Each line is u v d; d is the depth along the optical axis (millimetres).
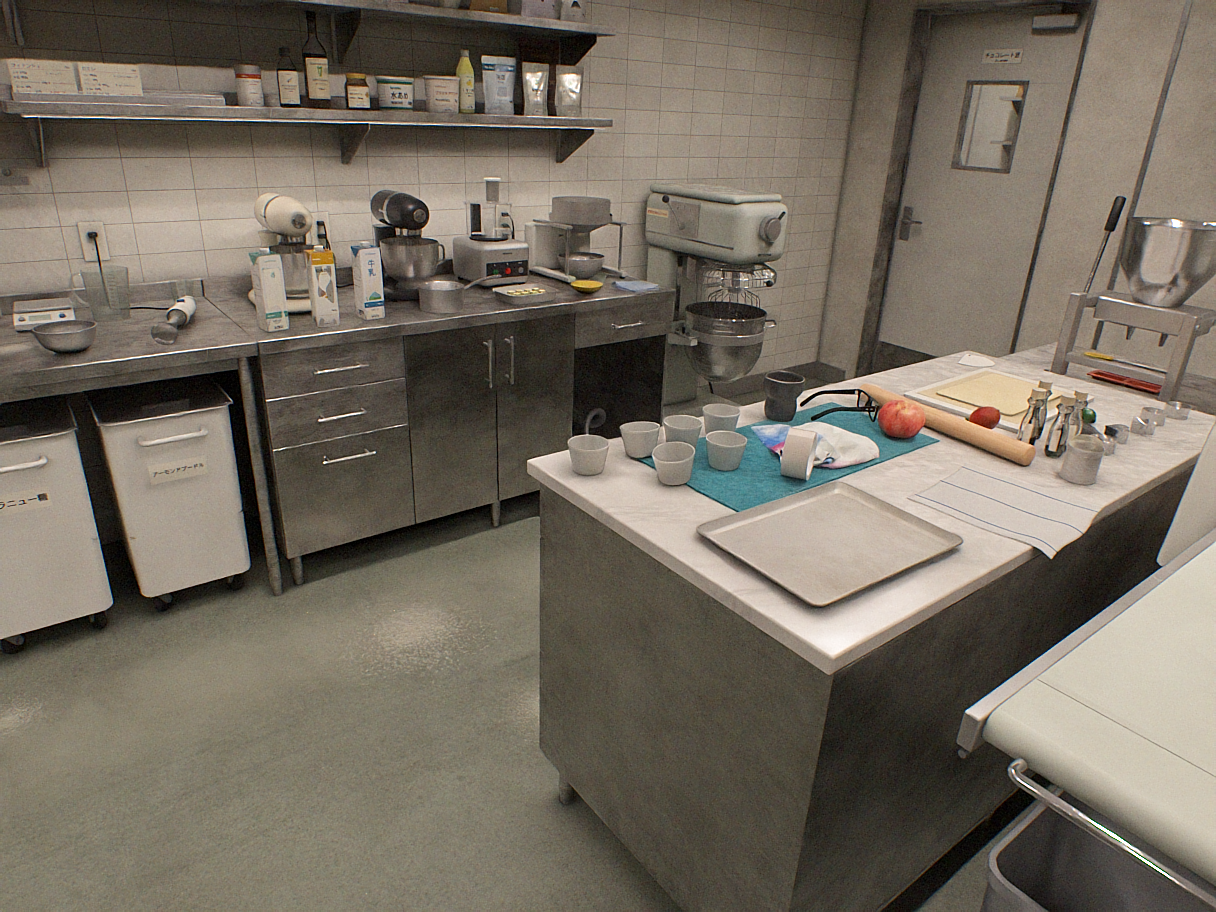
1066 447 1579
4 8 2194
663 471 1464
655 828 1489
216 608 2506
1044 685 942
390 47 2853
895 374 2198
